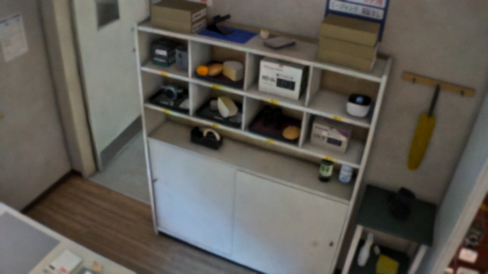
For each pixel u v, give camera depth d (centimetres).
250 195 244.5
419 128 198.4
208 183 257.0
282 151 249.0
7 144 283.0
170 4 212.1
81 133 333.9
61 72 300.7
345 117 193.9
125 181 357.9
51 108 316.6
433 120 194.1
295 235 245.8
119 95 367.9
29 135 301.6
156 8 210.0
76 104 318.8
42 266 167.7
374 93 205.6
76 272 166.9
